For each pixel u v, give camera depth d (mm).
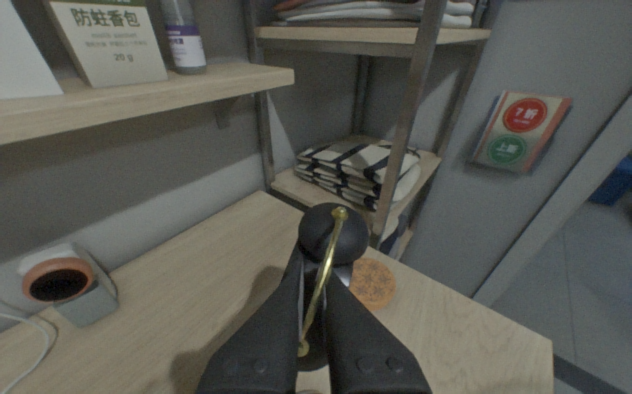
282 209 628
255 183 690
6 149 307
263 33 465
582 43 568
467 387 318
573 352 1104
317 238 156
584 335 1166
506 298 1324
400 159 410
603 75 571
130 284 441
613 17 526
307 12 452
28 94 236
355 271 433
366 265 444
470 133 797
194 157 512
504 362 343
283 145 721
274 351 74
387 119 951
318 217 164
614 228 1806
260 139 629
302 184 693
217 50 464
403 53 335
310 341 135
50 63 308
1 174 311
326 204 177
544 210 758
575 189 689
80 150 363
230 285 441
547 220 766
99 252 438
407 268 476
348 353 73
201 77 340
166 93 278
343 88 854
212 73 371
